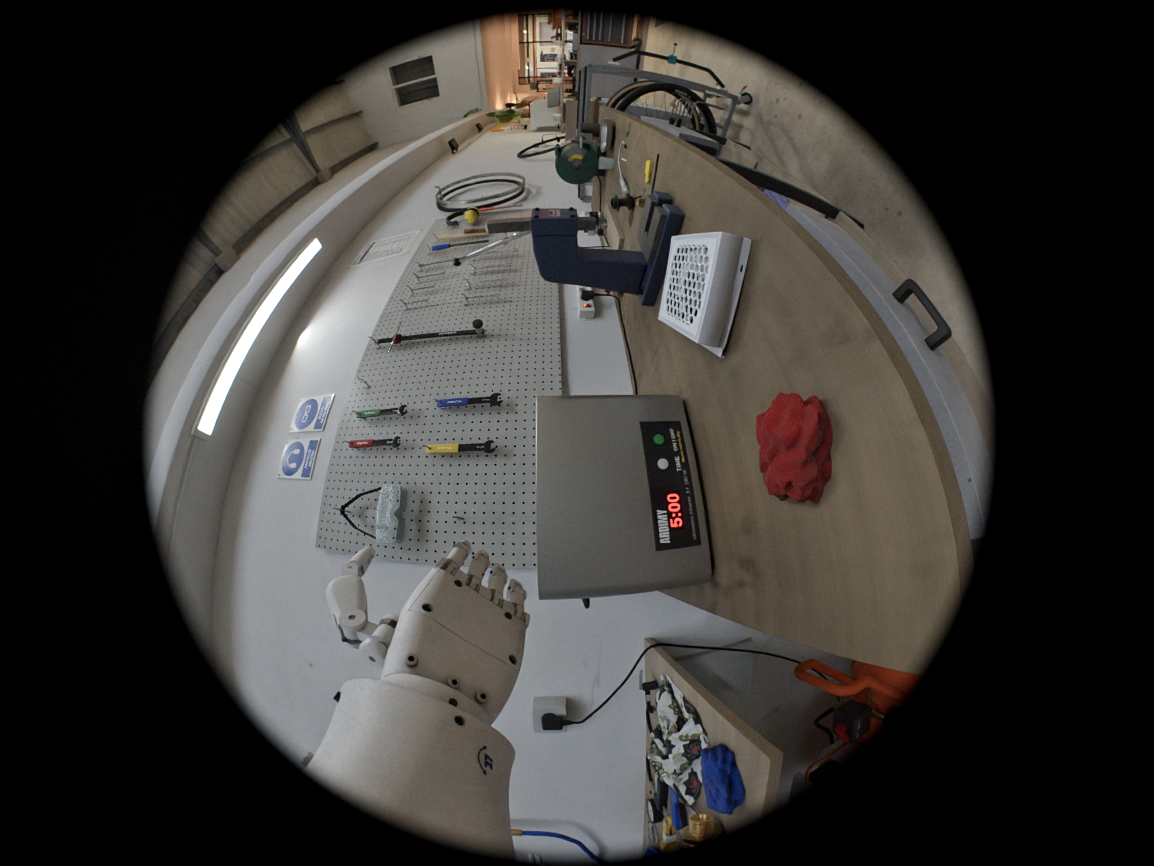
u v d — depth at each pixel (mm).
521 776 382
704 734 230
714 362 360
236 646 394
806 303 182
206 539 482
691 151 291
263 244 1605
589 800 351
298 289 951
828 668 335
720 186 257
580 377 831
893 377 111
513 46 4986
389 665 81
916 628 70
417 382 785
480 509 644
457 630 116
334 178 2540
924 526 85
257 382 787
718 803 123
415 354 829
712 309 288
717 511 362
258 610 472
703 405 402
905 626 79
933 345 124
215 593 449
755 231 223
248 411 745
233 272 1428
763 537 257
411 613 109
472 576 180
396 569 591
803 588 187
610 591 333
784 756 357
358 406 747
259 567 530
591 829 299
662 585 336
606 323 928
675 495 382
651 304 575
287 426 736
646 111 1009
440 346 843
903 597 88
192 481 458
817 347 179
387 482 657
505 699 97
